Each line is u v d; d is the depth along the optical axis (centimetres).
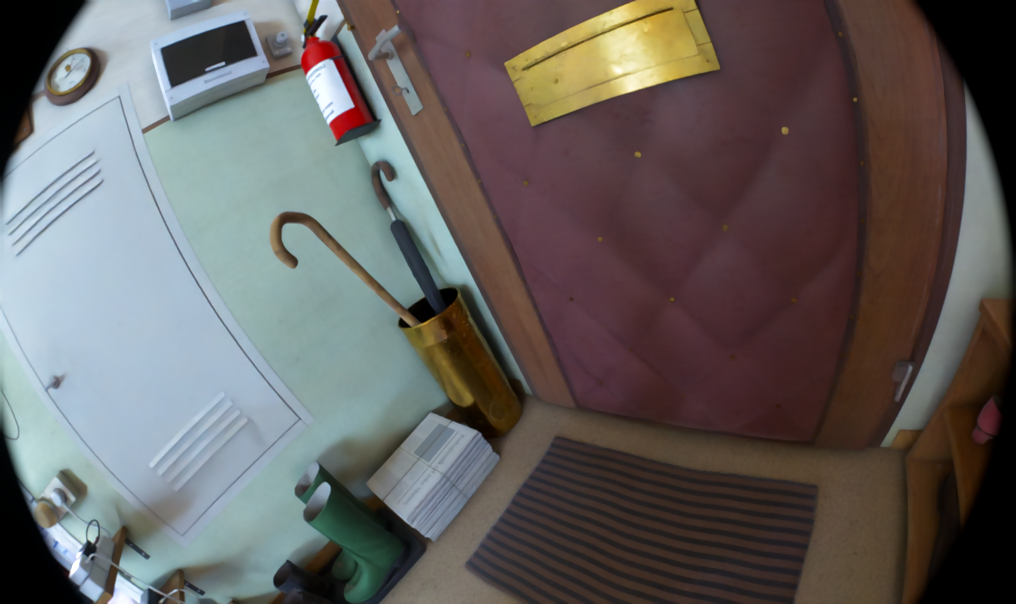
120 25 23.1
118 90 30.0
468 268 86.2
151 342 45.0
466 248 79.1
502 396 94.5
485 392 90.3
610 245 54.5
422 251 95.2
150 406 43.4
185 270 51.3
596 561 53.6
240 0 46.6
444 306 91.0
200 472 50.3
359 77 65.8
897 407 30.5
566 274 63.6
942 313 19.8
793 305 38.4
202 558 44.7
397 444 92.4
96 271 34.1
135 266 41.8
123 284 39.7
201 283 54.4
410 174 77.6
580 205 52.4
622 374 70.9
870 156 20.7
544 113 45.3
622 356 68.5
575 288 65.3
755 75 25.1
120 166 35.7
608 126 41.6
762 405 50.9
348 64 64.5
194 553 43.5
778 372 44.8
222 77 46.0
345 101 62.6
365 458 84.4
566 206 54.4
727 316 46.5
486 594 55.1
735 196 36.2
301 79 66.7
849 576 22.3
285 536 63.7
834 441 42.9
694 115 33.1
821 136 23.8
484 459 85.8
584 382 81.3
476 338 87.6
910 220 19.6
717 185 36.8
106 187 33.8
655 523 55.3
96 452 30.3
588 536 59.5
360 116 65.6
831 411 41.1
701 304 48.9
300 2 57.5
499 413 94.4
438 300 90.2
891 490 27.5
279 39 55.7
